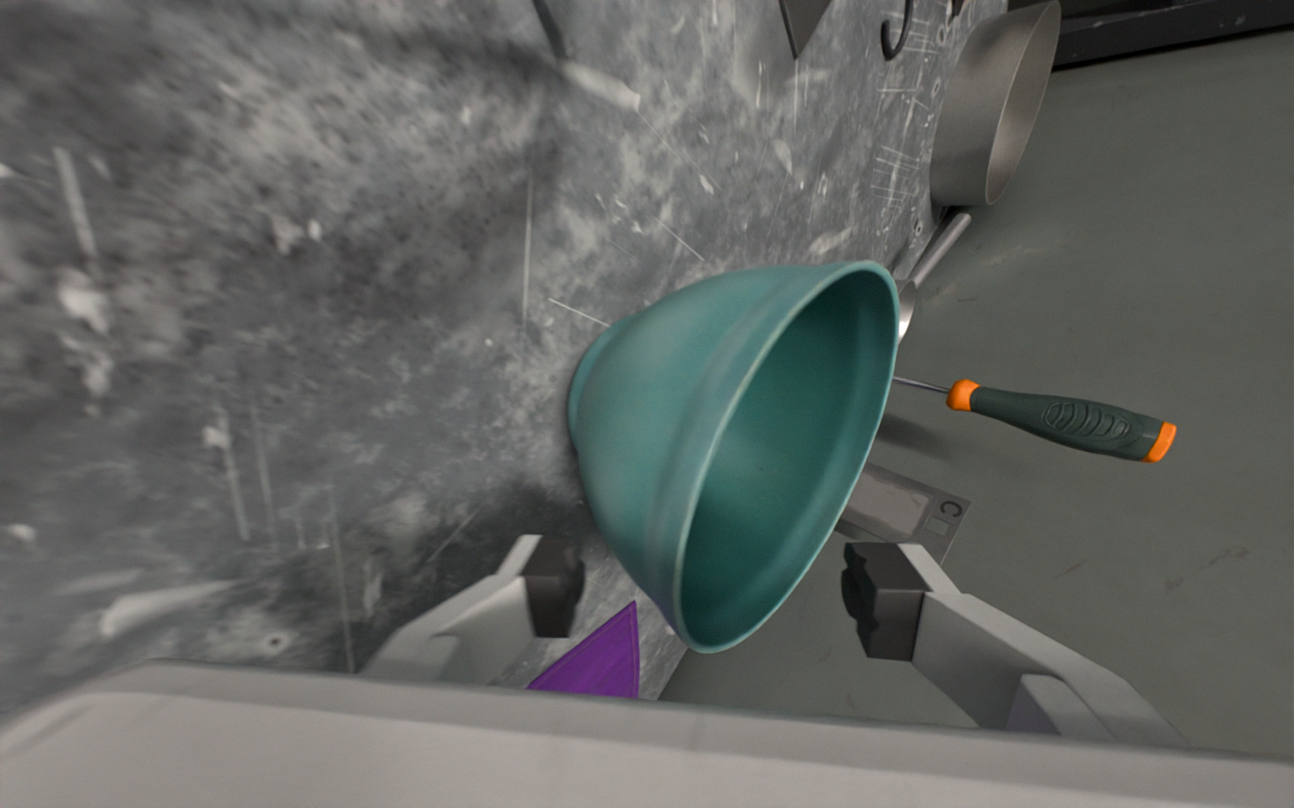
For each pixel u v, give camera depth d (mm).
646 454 121
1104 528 318
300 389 129
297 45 105
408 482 163
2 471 96
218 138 102
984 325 437
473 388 168
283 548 141
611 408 138
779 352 228
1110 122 481
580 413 171
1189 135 431
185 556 124
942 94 391
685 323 130
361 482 151
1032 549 332
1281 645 255
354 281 130
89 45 86
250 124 104
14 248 88
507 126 145
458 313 154
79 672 116
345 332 132
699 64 191
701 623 168
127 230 97
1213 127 423
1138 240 405
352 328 133
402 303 141
